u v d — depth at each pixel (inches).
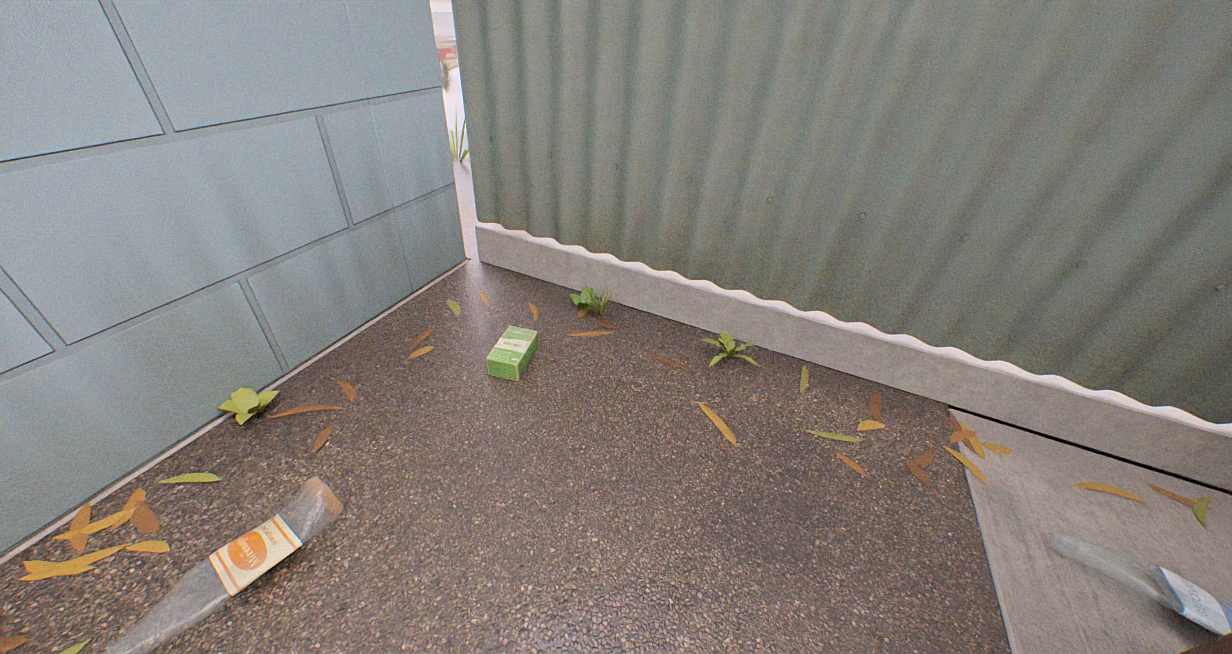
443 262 42.32
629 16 28.93
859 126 26.47
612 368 33.57
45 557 20.59
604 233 38.09
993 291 28.37
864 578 22.20
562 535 22.98
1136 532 25.24
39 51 17.37
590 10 29.65
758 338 36.47
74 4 17.83
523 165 38.09
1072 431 30.04
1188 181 21.93
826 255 30.91
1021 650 20.07
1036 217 25.52
